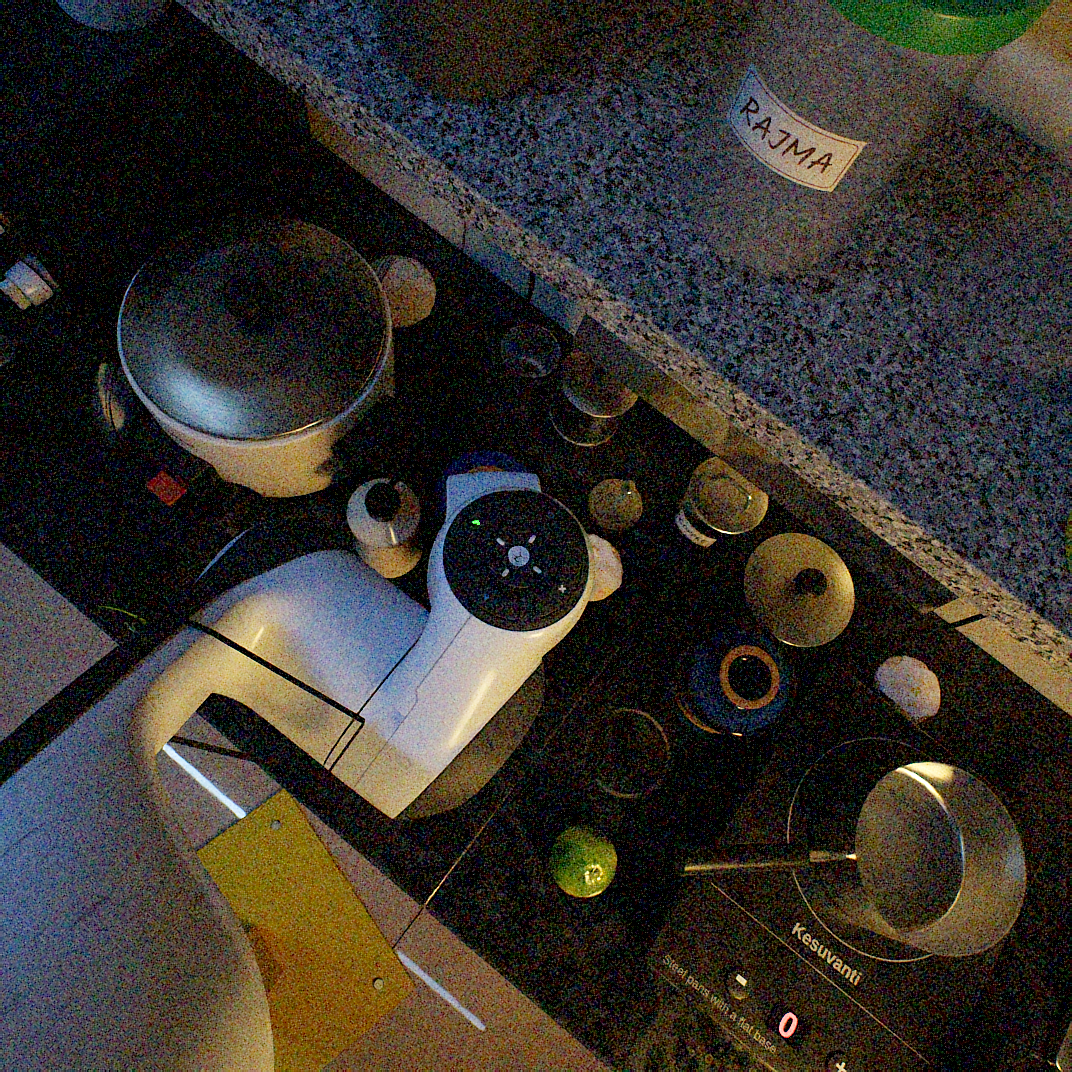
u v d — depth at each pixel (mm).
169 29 669
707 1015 676
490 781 768
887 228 422
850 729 767
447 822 751
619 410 740
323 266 707
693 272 397
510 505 362
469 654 352
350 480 841
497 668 357
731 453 509
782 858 634
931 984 706
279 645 365
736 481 762
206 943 202
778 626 782
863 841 734
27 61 641
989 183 442
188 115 723
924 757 769
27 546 776
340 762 372
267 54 420
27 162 622
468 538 352
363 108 401
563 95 420
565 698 802
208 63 704
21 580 1564
